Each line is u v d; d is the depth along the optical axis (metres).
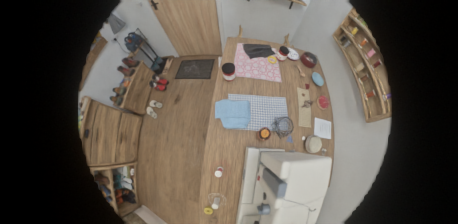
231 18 0.863
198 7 0.717
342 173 0.284
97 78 0.499
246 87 0.492
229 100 0.466
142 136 1.125
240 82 0.500
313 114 0.452
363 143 0.213
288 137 0.421
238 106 0.454
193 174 1.014
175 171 1.014
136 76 0.947
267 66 0.530
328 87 0.499
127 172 0.778
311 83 0.507
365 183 0.130
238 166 0.390
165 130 1.161
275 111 0.456
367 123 0.209
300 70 0.519
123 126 0.813
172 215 0.798
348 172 0.249
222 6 0.719
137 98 1.030
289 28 0.851
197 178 1.001
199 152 1.094
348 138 0.311
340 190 0.247
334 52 0.402
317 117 0.447
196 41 1.216
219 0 0.643
